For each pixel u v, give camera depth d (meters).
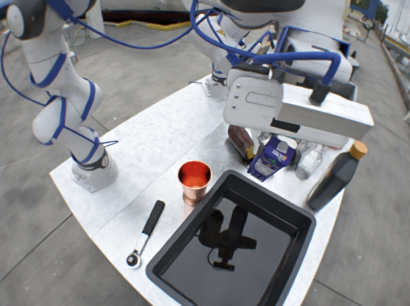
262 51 1.109
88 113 0.541
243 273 0.400
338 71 0.166
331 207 0.527
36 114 2.004
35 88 2.436
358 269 1.077
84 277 0.991
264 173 0.383
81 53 3.298
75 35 4.309
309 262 0.423
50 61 0.358
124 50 3.300
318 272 1.091
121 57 3.071
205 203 0.443
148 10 4.196
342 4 0.165
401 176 1.665
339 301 0.945
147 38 3.778
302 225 0.455
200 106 1.109
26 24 0.214
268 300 0.348
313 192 0.505
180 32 4.106
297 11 0.184
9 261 0.919
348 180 0.404
